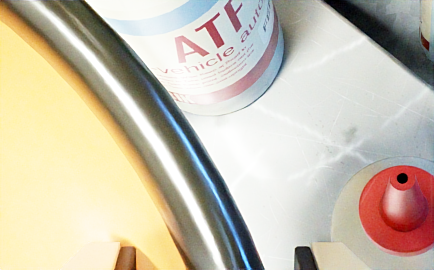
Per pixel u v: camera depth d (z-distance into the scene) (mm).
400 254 304
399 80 455
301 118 462
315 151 455
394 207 276
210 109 460
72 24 80
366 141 450
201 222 78
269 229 449
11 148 114
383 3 830
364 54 463
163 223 84
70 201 111
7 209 118
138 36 360
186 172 78
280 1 484
